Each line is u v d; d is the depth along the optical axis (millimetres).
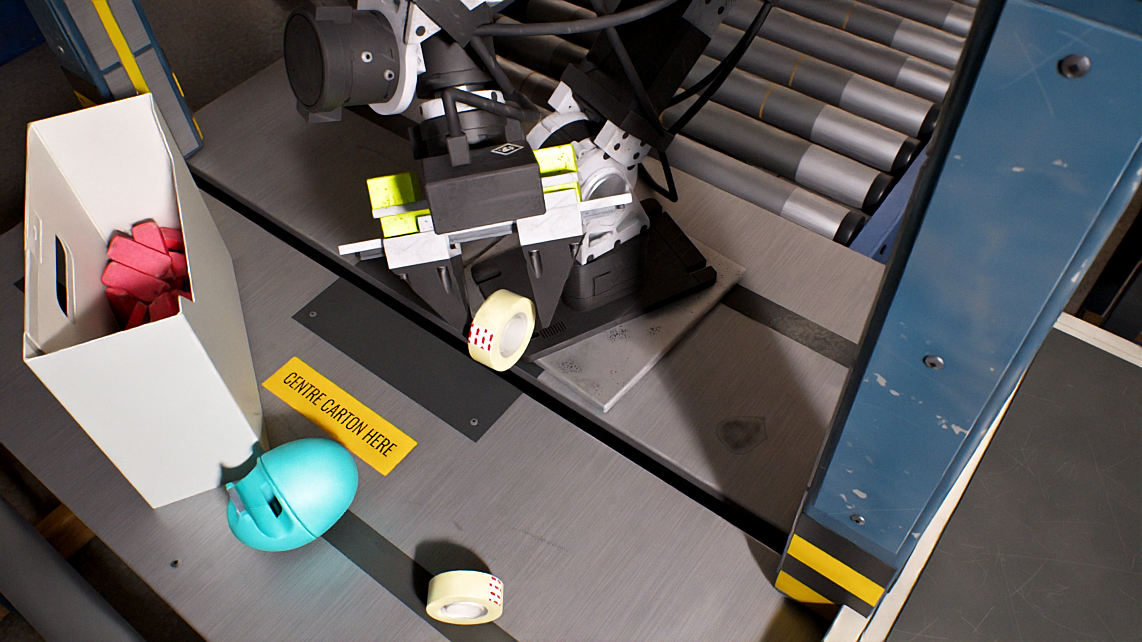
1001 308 358
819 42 1141
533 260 592
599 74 702
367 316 849
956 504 655
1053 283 335
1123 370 726
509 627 654
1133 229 1492
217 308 724
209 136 1031
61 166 760
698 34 668
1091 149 292
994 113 305
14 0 2596
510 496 723
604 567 682
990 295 357
